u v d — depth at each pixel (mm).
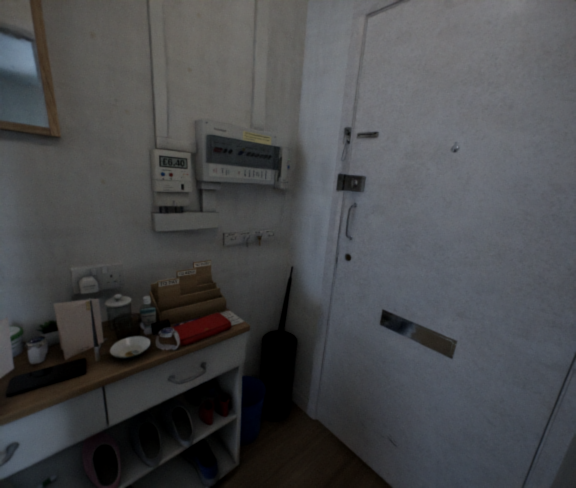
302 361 1608
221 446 1300
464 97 863
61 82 771
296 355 1642
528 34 742
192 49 976
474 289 909
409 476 1178
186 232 1128
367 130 1122
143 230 1012
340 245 1298
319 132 1305
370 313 1222
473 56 834
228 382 1178
